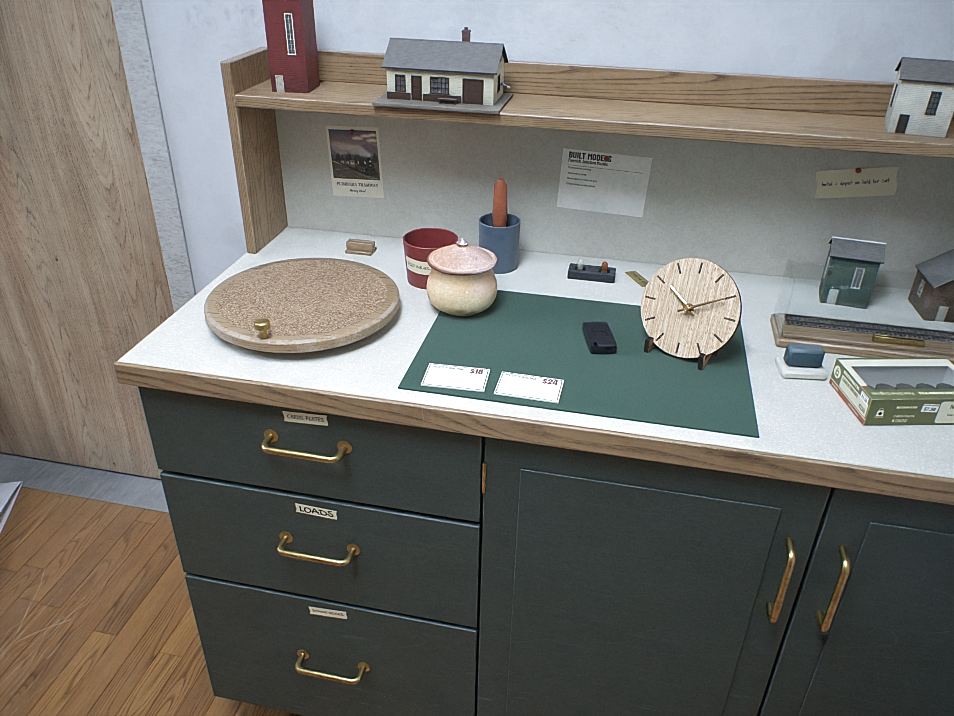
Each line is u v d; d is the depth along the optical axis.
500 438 0.988
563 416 0.977
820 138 1.095
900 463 0.906
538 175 1.352
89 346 1.965
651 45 1.234
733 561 1.026
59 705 1.566
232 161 1.497
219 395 1.055
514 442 1.010
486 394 1.012
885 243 1.211
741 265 1.353
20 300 1.938
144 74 1.438
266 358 1.087
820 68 1.198
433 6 1.276
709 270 1.065
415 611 1.218
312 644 1.318
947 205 1.232
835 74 1.198
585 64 1.270
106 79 1.587
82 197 1.744
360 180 1.429
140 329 1.900
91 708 1.562
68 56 1.580
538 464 1.020
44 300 1.921
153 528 2.002
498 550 1.113
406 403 0.996
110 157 1.676
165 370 1.056
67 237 1.809
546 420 0.970
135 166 1.674
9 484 2.121
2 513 2.028
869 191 1.246
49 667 1.641
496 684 1.265
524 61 1.270
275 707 1.438
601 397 1.010
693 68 1.237
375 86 1.321
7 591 1.816
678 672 1.154
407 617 1.234
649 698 1.197
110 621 1.747
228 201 1.543
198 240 1.605
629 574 1.077
